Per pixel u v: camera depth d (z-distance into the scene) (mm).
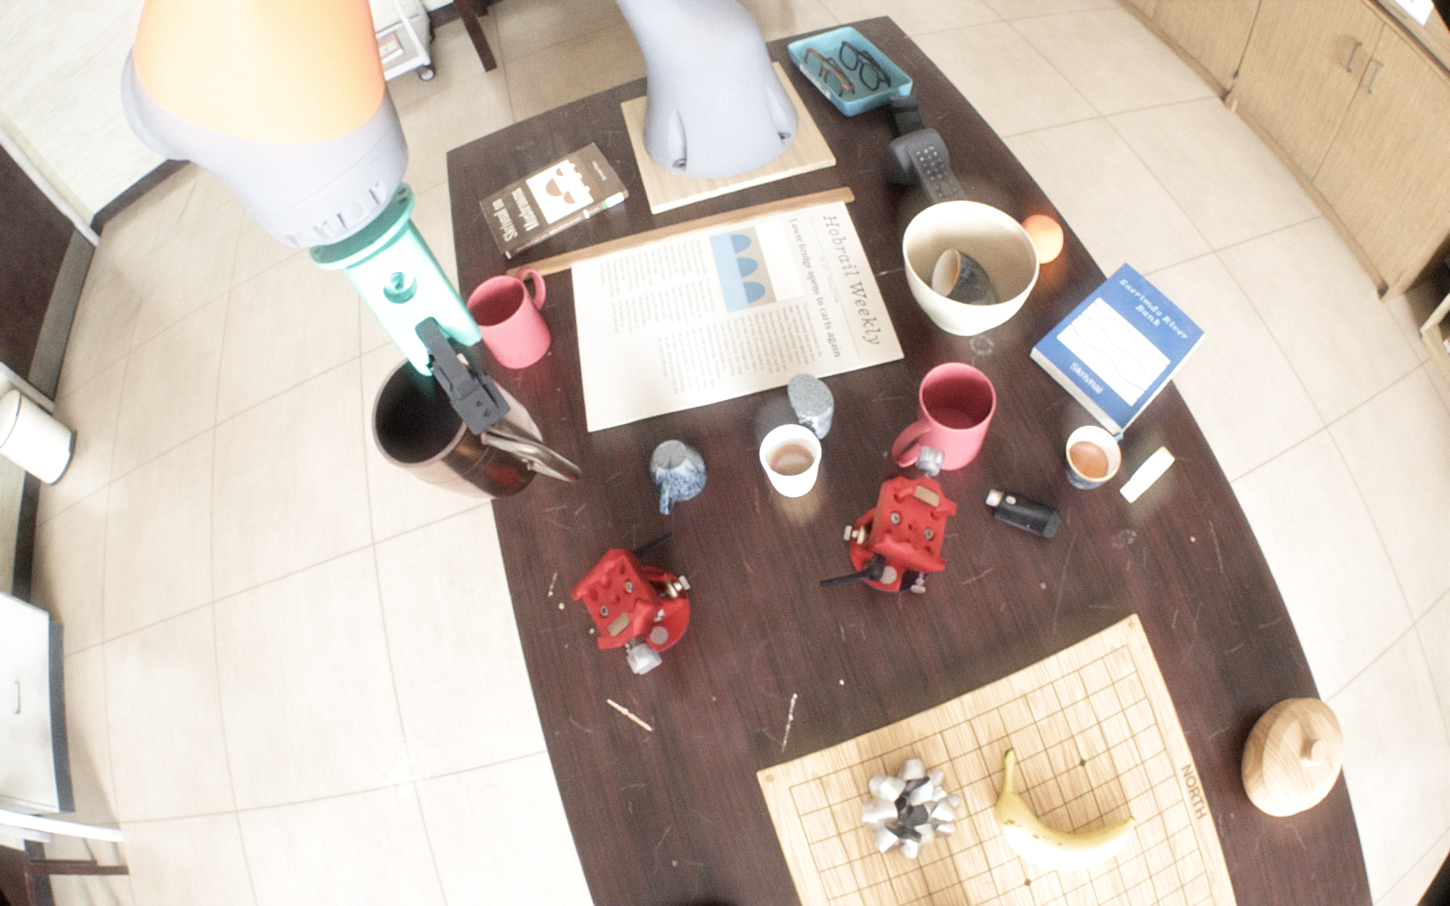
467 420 495
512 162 1157
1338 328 1559
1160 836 580
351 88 310
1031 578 746
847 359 888
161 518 1889
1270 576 686
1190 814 582
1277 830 556
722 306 948
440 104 2507
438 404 588
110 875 1297
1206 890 537
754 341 918
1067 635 712
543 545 850
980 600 746
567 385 941
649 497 857
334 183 334
